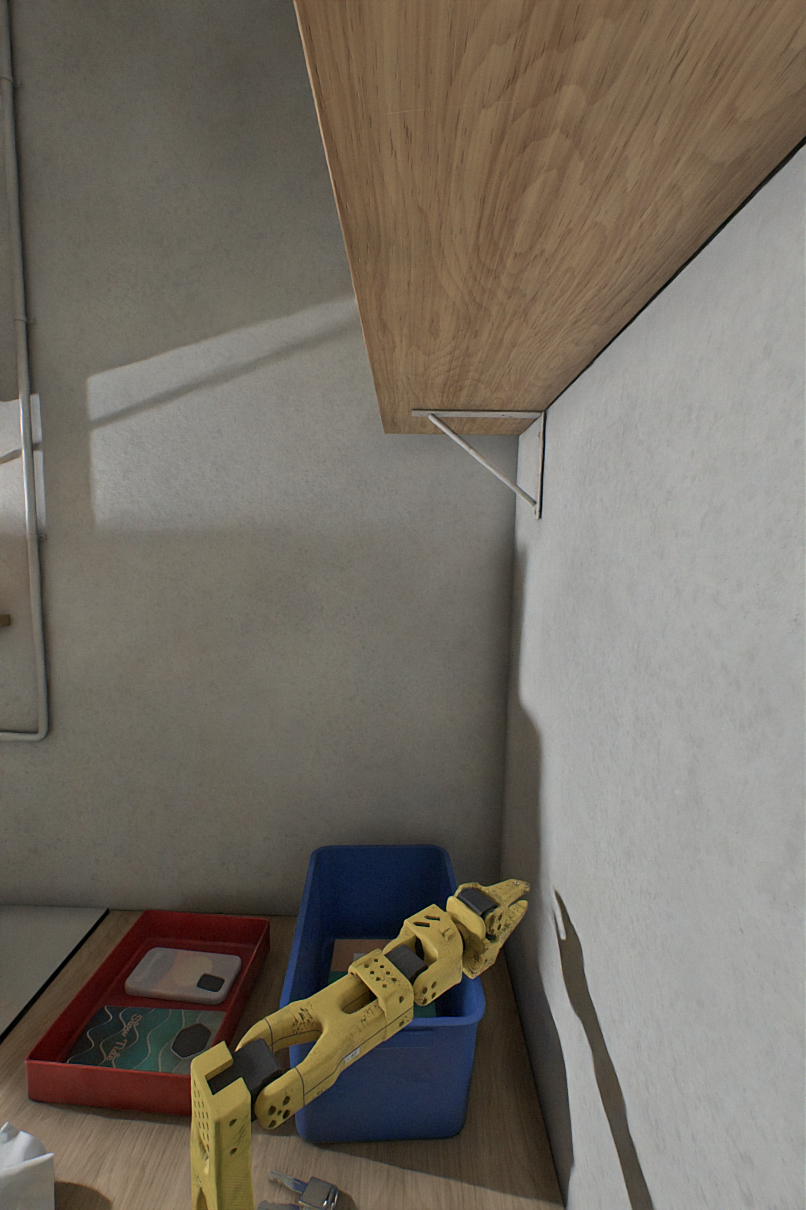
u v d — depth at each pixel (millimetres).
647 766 340
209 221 748
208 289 759
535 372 484
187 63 726
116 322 767
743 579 246
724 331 266
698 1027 276
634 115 200
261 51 723
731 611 255
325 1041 368
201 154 739
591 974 431
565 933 502
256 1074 344
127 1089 551
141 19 722
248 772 838
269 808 844
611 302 347
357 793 838
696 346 291
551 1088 537
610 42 171
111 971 708
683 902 293
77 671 826
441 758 828
